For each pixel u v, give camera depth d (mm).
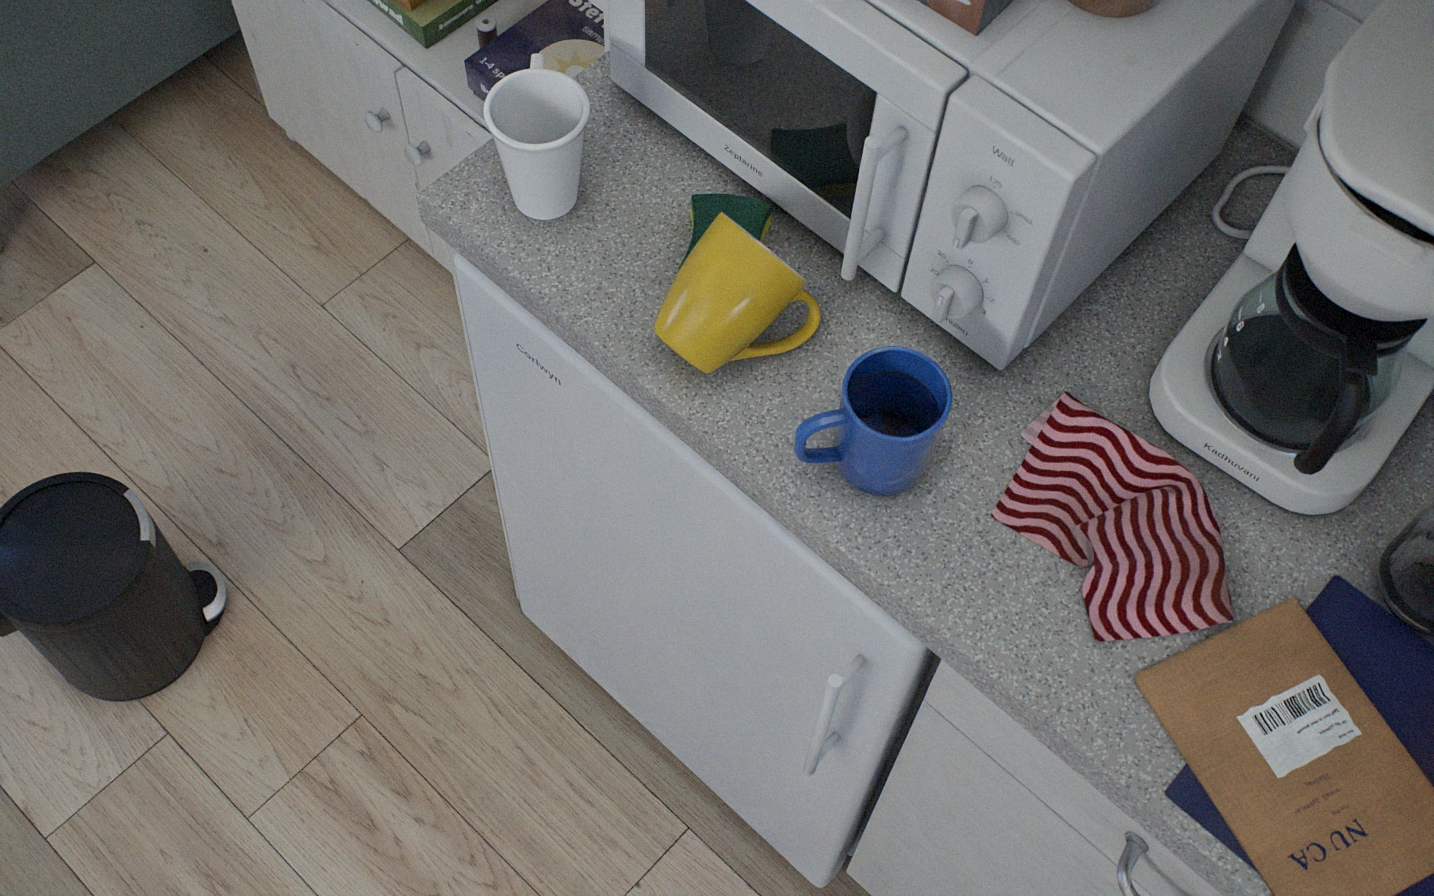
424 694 2017
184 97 2522
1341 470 1143
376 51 1966
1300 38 1274
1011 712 1114
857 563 1139
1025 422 1205
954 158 1074
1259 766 1063
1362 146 922
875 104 1100
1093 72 1046
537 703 2015
